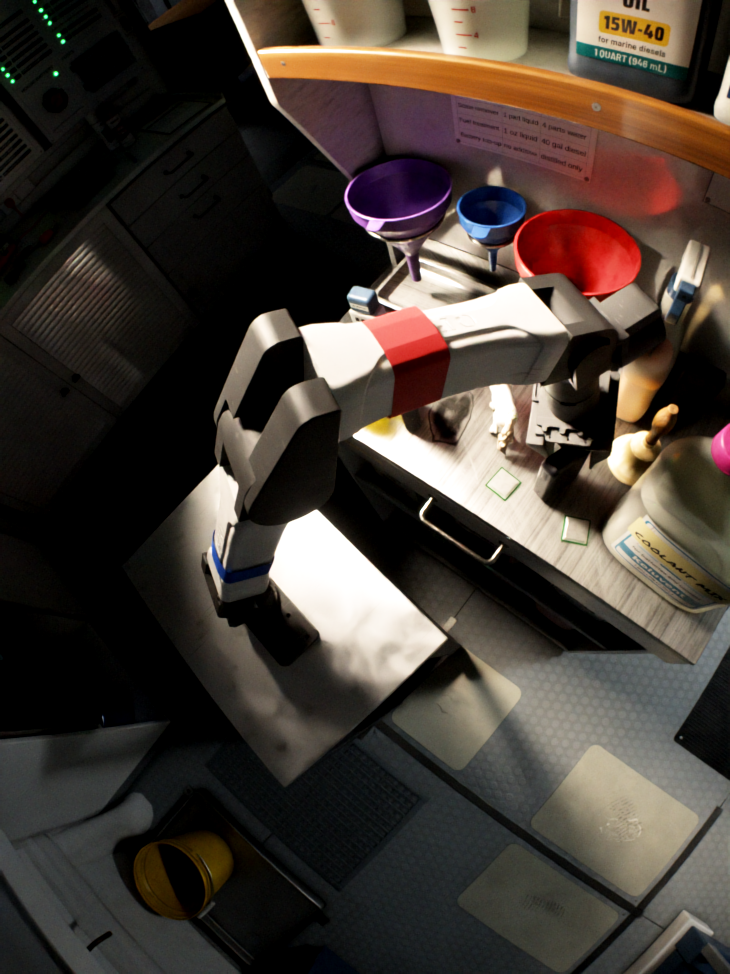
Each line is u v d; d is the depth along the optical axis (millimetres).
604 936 1047
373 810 1378
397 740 1436
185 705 1659
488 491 651
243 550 420
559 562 597
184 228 1761
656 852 1098
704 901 989
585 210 490
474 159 529
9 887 702
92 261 1552
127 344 1904
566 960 1049
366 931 1246
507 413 601
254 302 2177
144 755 1552
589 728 1291
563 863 1172
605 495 605
